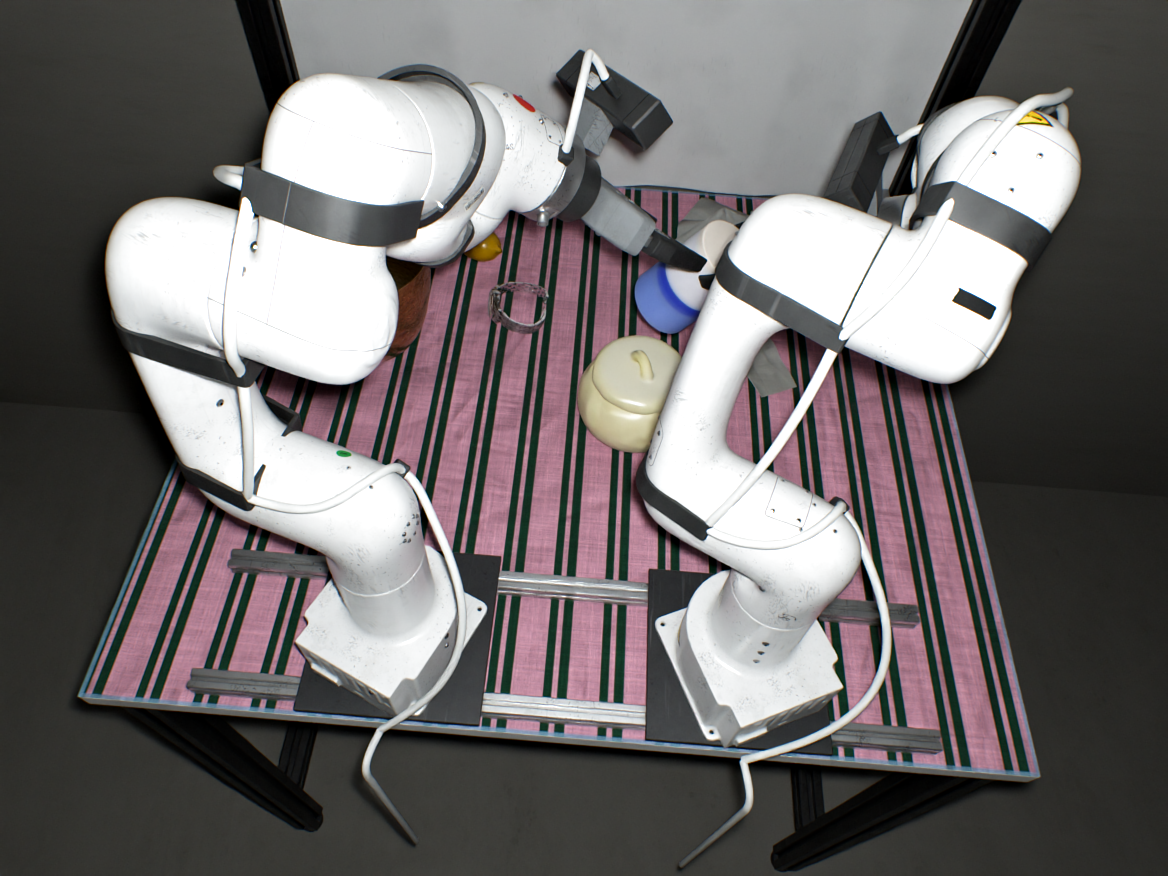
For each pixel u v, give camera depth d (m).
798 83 1.107
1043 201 0.458
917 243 0.485
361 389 1.024
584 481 0.962
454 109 0.492
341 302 0.430
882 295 0.467
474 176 0.510
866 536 0.936
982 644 0.869
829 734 0.706
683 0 1.029
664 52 1.086
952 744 0.809
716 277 0.536
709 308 0.543
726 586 0.697
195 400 0.545
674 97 1.140
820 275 0.494
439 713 0.780
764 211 0.514
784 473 0.979
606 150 1.210
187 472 0.590
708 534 0.606
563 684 0.827
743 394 1.044
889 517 0.951
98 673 0.815
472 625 0.825
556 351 1.071
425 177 0.452
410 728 0.812
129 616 0.849
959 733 0.815
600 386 0.922
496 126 0.533
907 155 1.164
